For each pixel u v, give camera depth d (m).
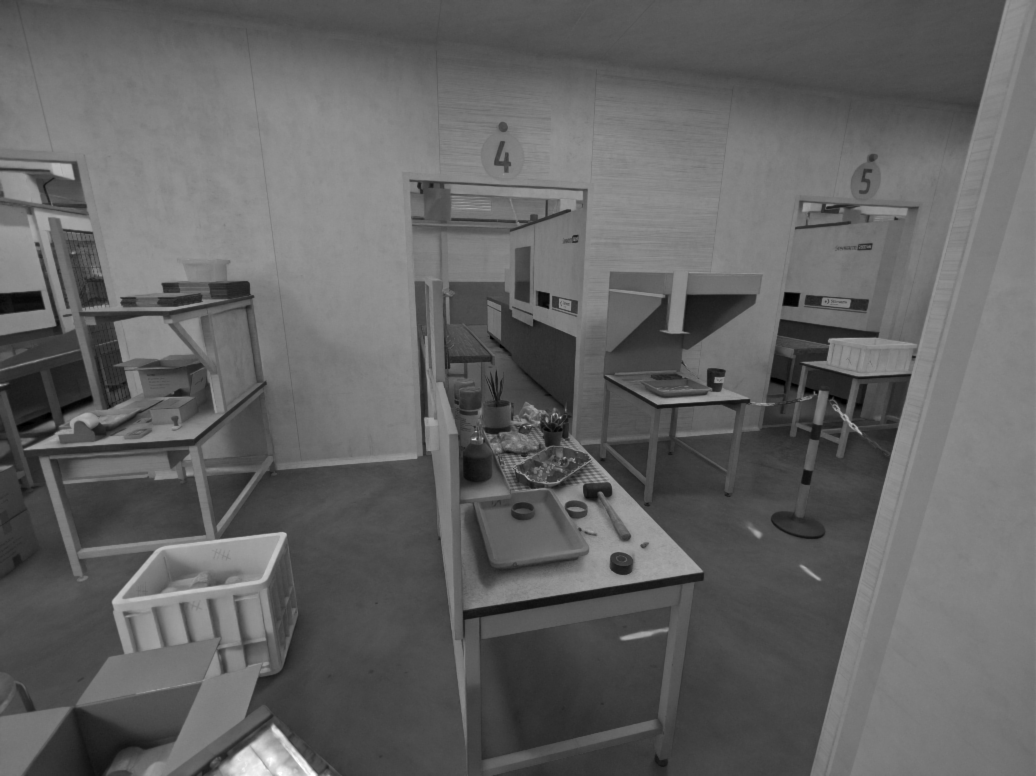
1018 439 0.858
